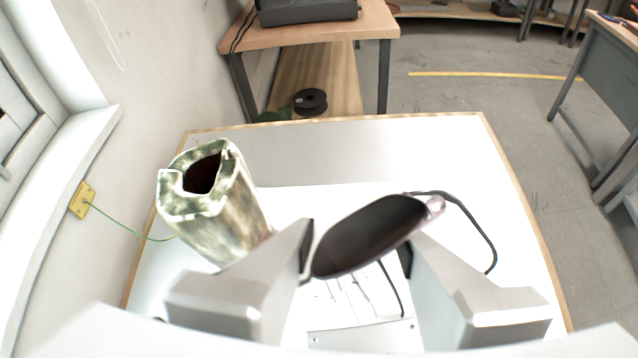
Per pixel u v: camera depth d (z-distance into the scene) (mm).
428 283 75
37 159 397
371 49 2484
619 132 1572
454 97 1929
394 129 602
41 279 287
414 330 295
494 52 2374
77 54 380
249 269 70
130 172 541
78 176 370
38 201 323
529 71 2139
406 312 360
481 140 561
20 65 338
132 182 546
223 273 66
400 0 2811
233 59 1066
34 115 400
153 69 623
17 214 308
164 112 679
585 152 1484
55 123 443
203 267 429
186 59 786
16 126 356
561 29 2849
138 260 443
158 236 472
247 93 1201
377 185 509
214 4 963
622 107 1039
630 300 850
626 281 916
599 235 1111
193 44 825
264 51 1710
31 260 259
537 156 1506
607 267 992
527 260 382
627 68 956
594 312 877
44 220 297
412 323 301
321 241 130
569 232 1159
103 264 432
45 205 316
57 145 415
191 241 241
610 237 1088
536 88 1966
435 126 599
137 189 562
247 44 997
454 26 2794
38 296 274
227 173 244
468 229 432
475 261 395
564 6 2642
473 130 582
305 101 1538
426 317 72
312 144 592
